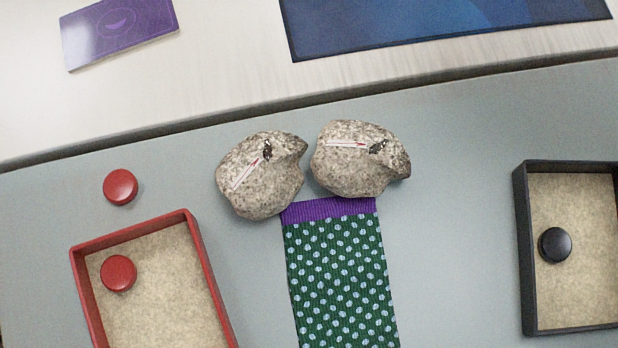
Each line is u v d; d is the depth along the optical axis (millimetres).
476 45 514
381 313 439
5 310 437
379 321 437
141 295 439
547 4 529
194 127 510
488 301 446
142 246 451
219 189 471
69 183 472
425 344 436
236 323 440
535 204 464
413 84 521
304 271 445
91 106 493
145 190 470
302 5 522
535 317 412
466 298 446
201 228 462
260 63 506
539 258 450
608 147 486
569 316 436
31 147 481
